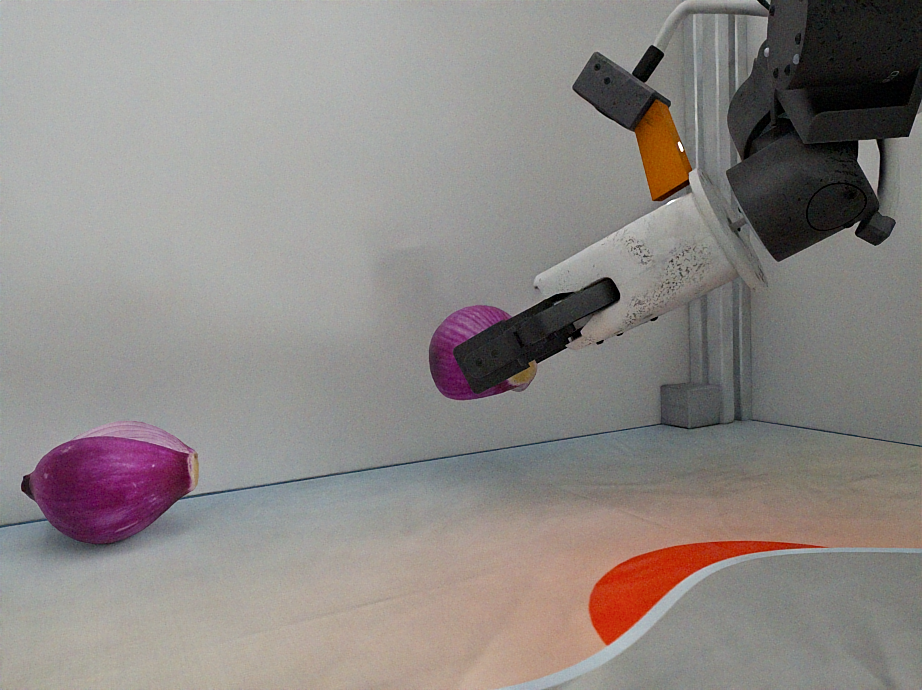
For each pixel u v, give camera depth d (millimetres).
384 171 499
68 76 404
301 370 475
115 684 219
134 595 289
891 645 224
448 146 523
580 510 382
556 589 278
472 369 404
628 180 607
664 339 634
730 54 615
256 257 458
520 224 556
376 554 326
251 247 457
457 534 350
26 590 299
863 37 274
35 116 397
